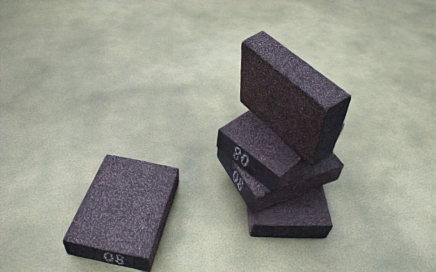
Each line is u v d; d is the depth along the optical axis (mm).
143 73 536
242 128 378
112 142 449
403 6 740
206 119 489
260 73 344
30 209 383
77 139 447
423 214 425
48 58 537
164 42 588
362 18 694
